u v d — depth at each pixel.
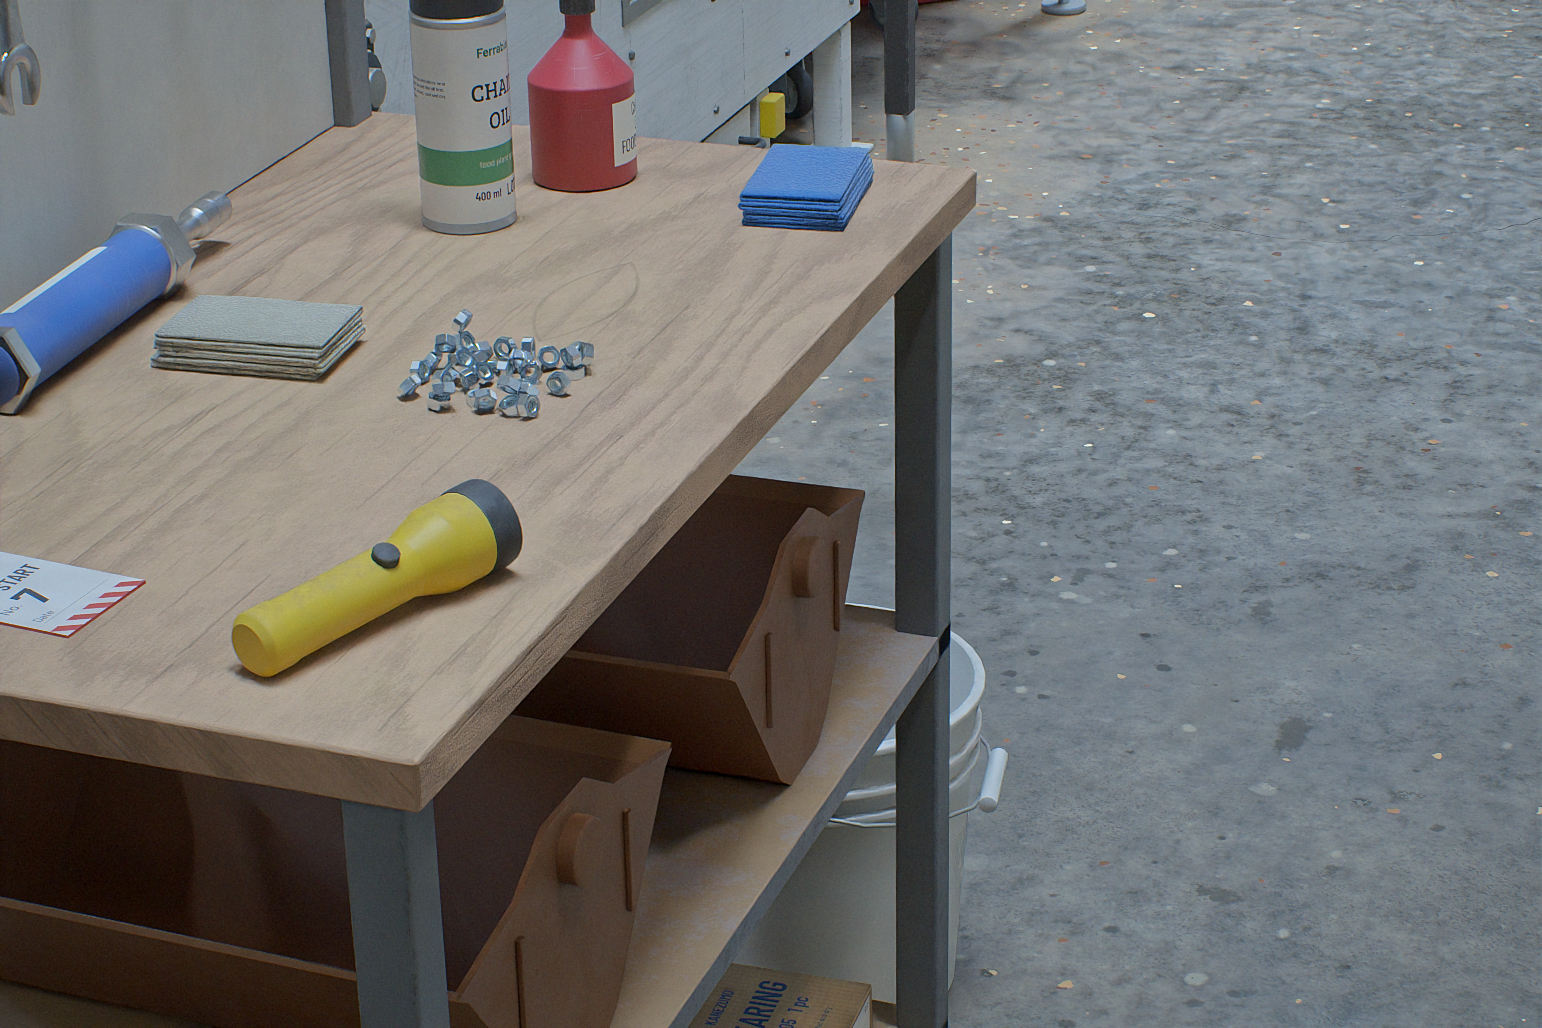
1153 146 5.105
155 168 2.141
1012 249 4.672
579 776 1.939
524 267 2.090
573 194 2.225
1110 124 5.216
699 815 2.142
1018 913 2.992
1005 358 4.278
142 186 2.128
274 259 2.115
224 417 1.866
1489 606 3.564
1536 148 5.062
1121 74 5.474
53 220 2.029
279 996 1.793
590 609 1.663
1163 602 3.590
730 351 1.946
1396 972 2.884
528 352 1.931
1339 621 3.538
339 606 1.572
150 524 1.729
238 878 1.996
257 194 2.240
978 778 3.230
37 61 1.865
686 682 2.049
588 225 2.164
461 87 2.107
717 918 2.022
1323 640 3.496
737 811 2.146
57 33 2.005
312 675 1.561
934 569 2.355
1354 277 4.538
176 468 1.798
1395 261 4.596
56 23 2.002
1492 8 5.818
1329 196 4.865
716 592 2.277
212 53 2.194
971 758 2.771
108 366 1.944
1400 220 4.758
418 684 1.550
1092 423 4.068
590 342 1.964
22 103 1.978
